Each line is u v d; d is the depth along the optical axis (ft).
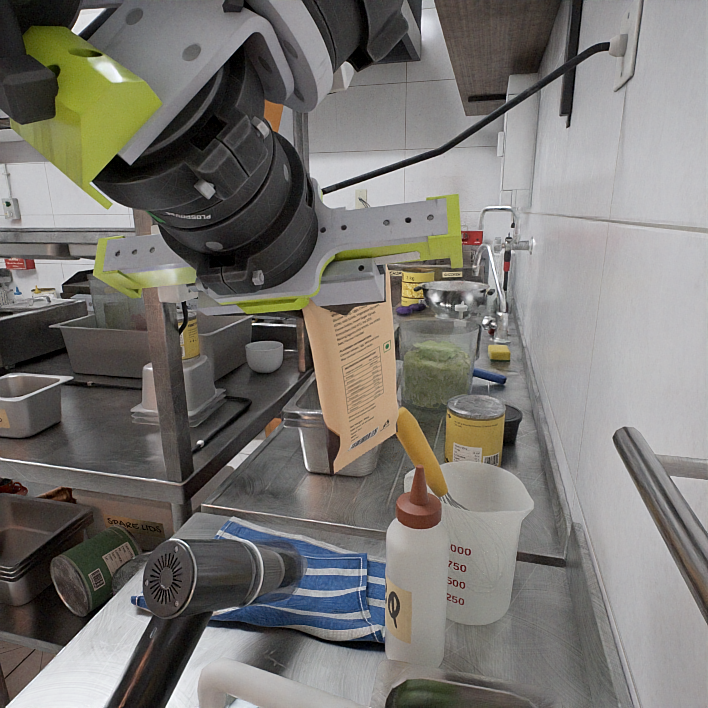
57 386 3.778
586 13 2.801
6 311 5.664
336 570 2.138
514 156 5.738
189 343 3.906
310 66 0.524
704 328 1.049
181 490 2.987
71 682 1.654
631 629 1.386
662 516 0.704
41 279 12.757
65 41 0.460
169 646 1.450
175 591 1.444
